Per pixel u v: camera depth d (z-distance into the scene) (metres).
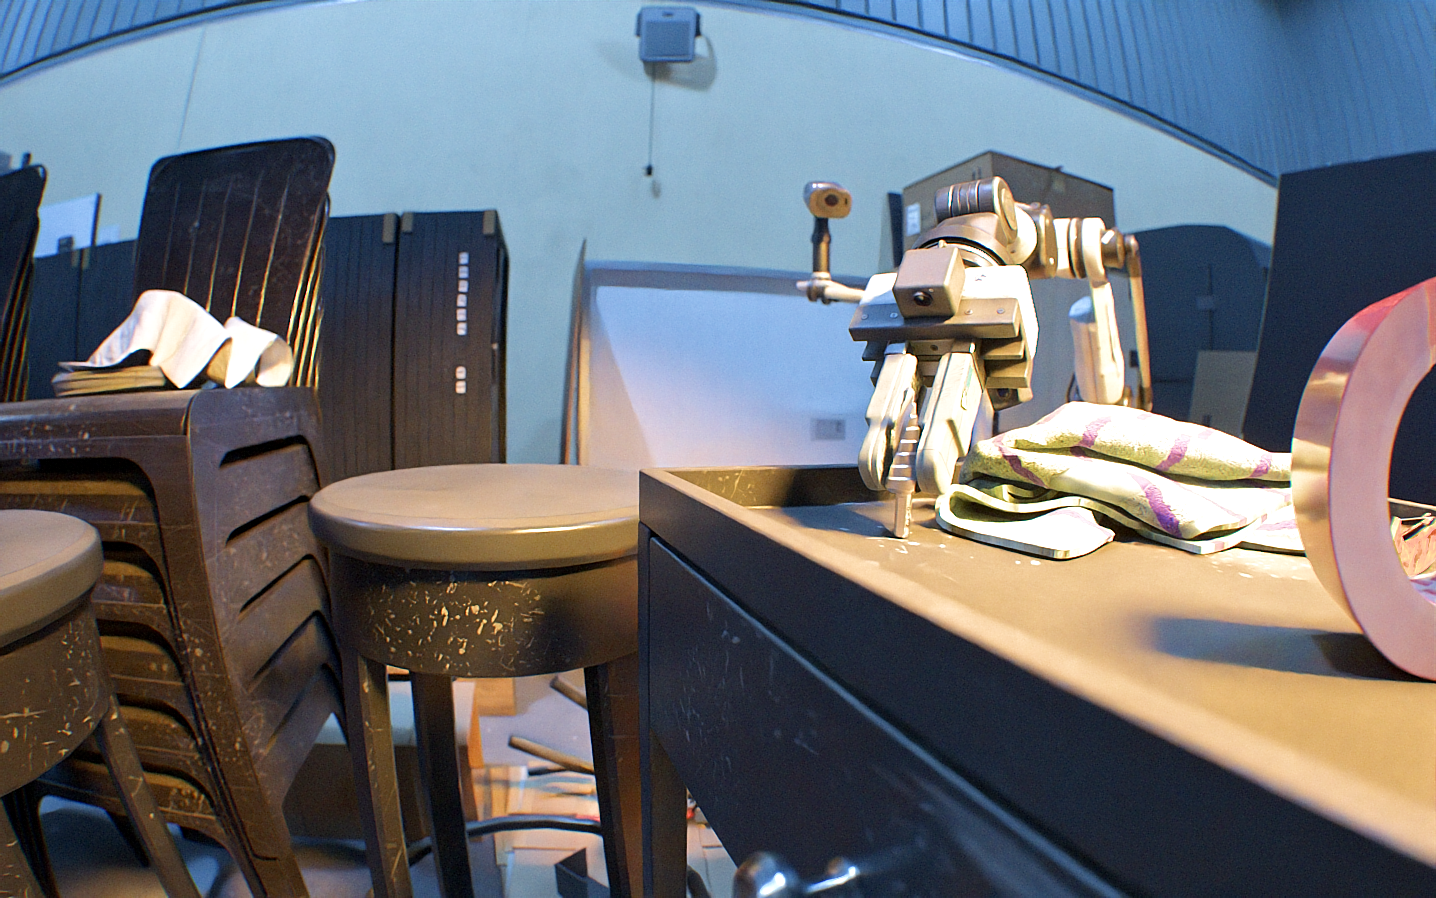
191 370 0.577
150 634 0.528
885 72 3.540
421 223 1.508
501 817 0.831
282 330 0.853
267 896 0.514
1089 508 0.330
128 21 2.429
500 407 2.239
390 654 0.461
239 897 0.822
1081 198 1.695
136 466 0.579
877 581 0.171
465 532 0.434
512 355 3.298
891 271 2.106
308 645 0.805
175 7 2.515
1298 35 4.323
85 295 1.287
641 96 3.266
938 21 3.578
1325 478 0.136
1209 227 2.026
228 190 0.839
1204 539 0.291
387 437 1.558
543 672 0.472
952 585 0.251
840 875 0.169
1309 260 1.073
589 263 2.149
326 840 1.048
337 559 0.490
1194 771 0.077
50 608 0.247
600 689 0.502
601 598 0.496
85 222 1.975
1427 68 2.818
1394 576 0.120
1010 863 0.113
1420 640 0.114
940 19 3.579
